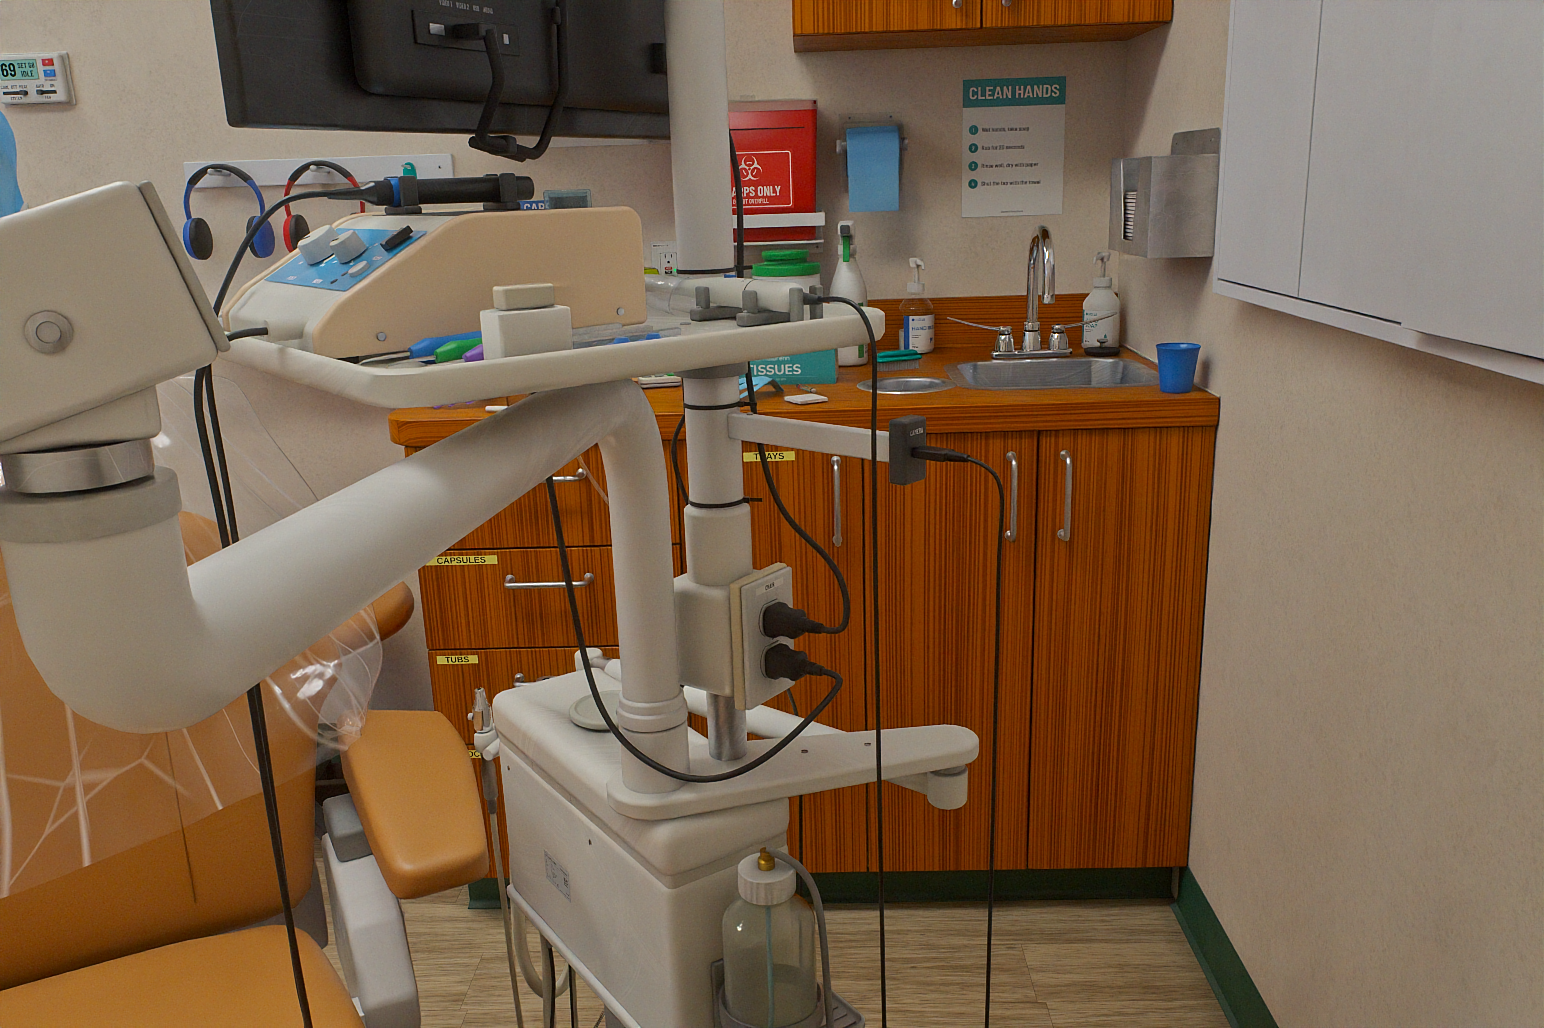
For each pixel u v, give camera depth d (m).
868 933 2.124
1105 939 2.086
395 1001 1.359
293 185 2.475
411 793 1.300
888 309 2.496
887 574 1.979
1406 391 1.299
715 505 1.065
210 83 2.425
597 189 2.464
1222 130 1.705
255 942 1.333
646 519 1.022
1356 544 1.428
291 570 0.477
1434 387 1.241
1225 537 1.880
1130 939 2.084
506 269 0.747
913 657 2.016
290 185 2.422
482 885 2.239
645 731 1.066
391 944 1.378
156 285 0.367
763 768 1.124
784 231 2.366
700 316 0.872
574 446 0.797
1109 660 2.010
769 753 1.024
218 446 0.817
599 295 0.791
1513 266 0.996
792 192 2.344
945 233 2.473
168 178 2.476
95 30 2.403
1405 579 1.312
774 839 1.133
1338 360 1.464
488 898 2.246
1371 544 1.389
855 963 2.044
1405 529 1.309
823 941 1.068
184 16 2.393
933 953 2.064
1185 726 2.039
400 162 2.447
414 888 1.171
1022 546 1.961
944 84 2.397
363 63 0.746
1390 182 1.218
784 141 2.317
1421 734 1.285
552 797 1.266
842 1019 1.284
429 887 1.176
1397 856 1.345
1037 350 2.319
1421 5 1.149
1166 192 1.877
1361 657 1.422
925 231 2.473
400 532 0.557
